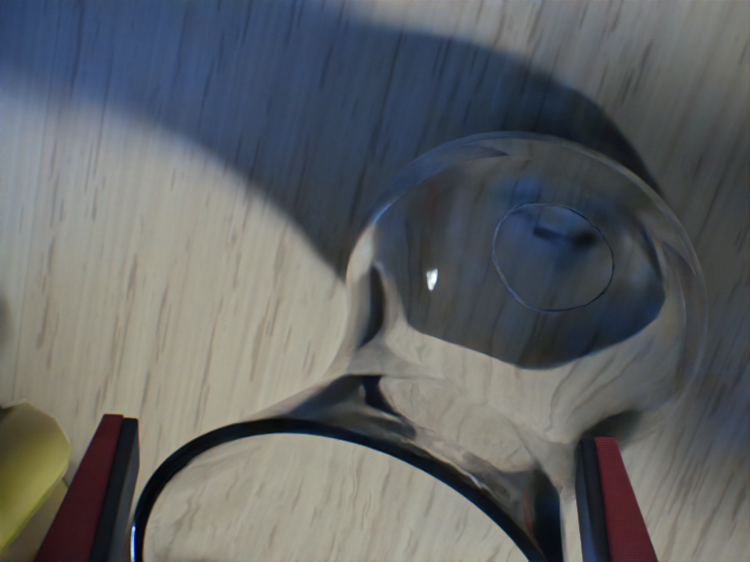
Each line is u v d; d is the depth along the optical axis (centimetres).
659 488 32.1
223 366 33.8
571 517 33.1
